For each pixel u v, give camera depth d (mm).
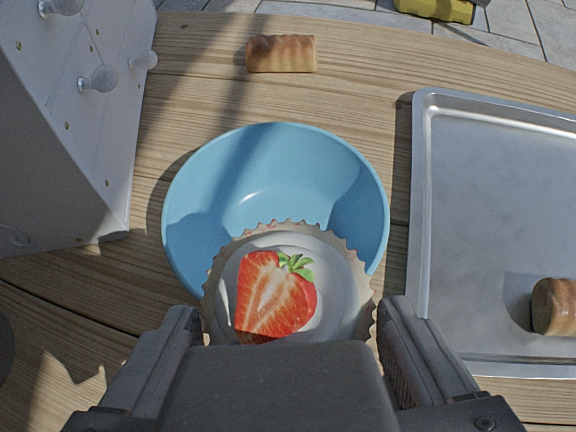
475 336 271
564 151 353
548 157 349
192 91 421
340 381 54
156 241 329
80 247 330
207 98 413
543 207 321
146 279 312
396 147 365
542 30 1691
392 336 126
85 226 306
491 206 326
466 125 374
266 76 425
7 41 165
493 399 74
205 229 302
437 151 358
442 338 119
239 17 493
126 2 370
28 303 304
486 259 301
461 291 290
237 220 320
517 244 306
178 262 254
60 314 298
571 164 344
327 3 1815
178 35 483
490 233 313
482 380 255
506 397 246
